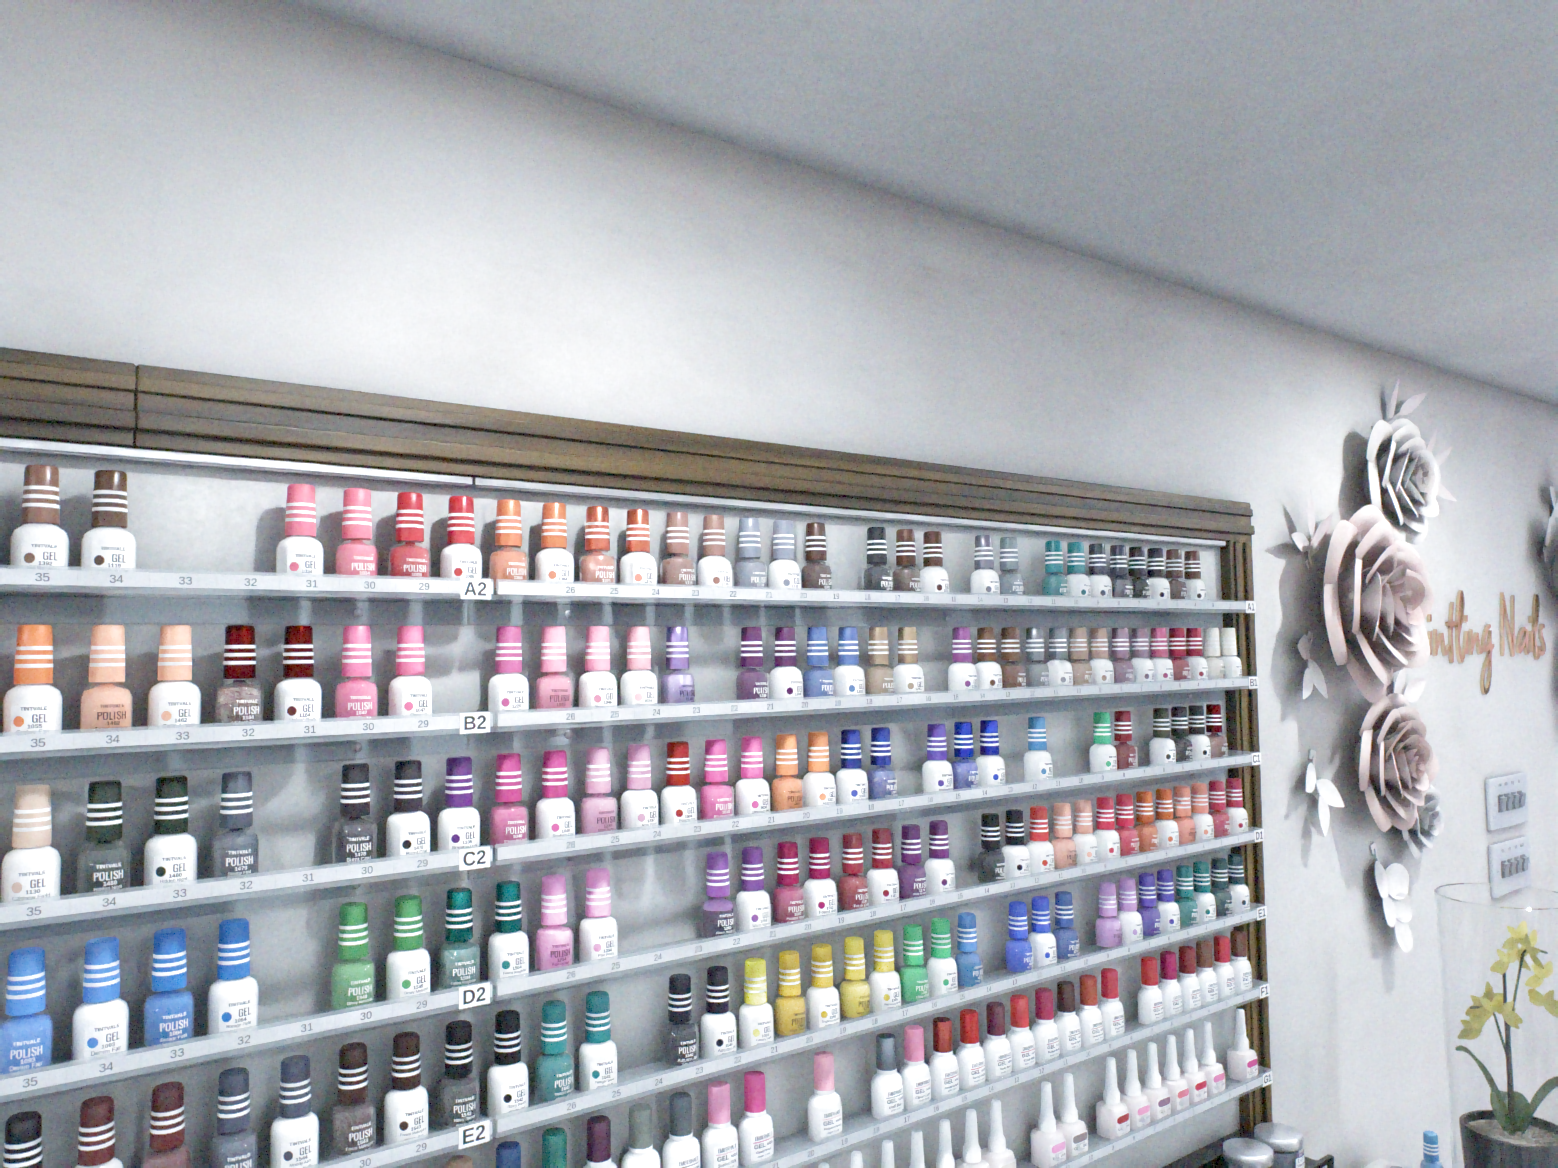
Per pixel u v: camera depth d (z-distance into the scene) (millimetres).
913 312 1167
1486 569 1999
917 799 1053
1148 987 1285
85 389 696
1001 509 1192
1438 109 983
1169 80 929
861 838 1033
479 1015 839
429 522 838
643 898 929
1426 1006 1769
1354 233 1282
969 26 845
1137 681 1302
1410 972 1743
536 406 904
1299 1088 1531
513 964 819
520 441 870
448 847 799
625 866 920
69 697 694
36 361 681
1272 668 1548
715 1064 903
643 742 937
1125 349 1386
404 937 779
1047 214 1216
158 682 724
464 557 814
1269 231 1273
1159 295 1436
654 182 984
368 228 831
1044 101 963
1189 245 1316
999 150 1058
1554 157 1083
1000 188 1146
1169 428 1433
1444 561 1896
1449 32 858
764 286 1051
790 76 916
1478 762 1934
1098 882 1284
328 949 778
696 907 959
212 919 735
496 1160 818
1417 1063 1741
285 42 802
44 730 654
